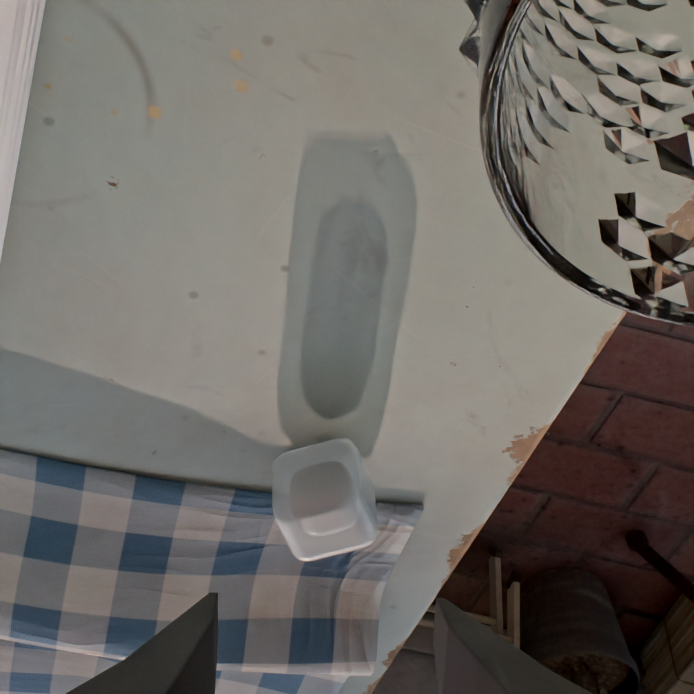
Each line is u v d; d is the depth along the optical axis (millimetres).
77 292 323
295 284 316
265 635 399
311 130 284
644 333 1480
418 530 380
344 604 399
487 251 304
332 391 342
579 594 1758
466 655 203
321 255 309
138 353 337
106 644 392
